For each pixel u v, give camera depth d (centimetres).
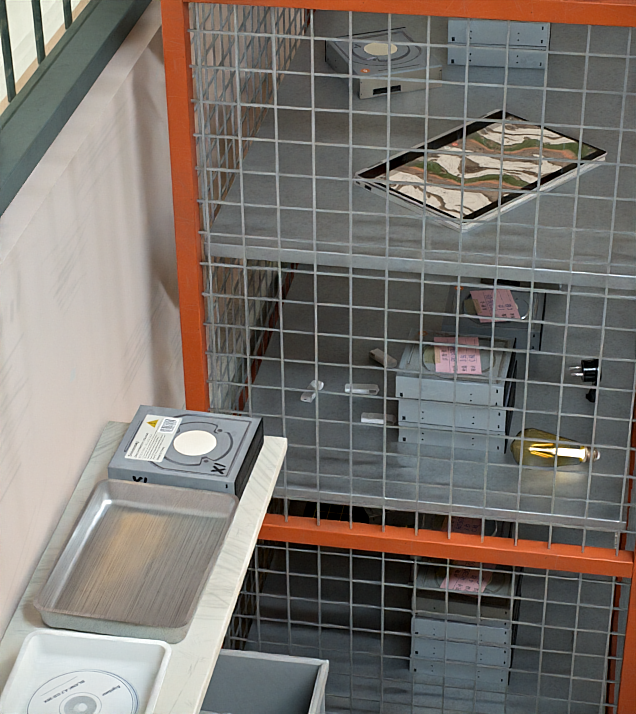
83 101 228.5
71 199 215.7
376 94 288.0
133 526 220.2
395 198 256.5
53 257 210.7
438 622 292.7
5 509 201.3
